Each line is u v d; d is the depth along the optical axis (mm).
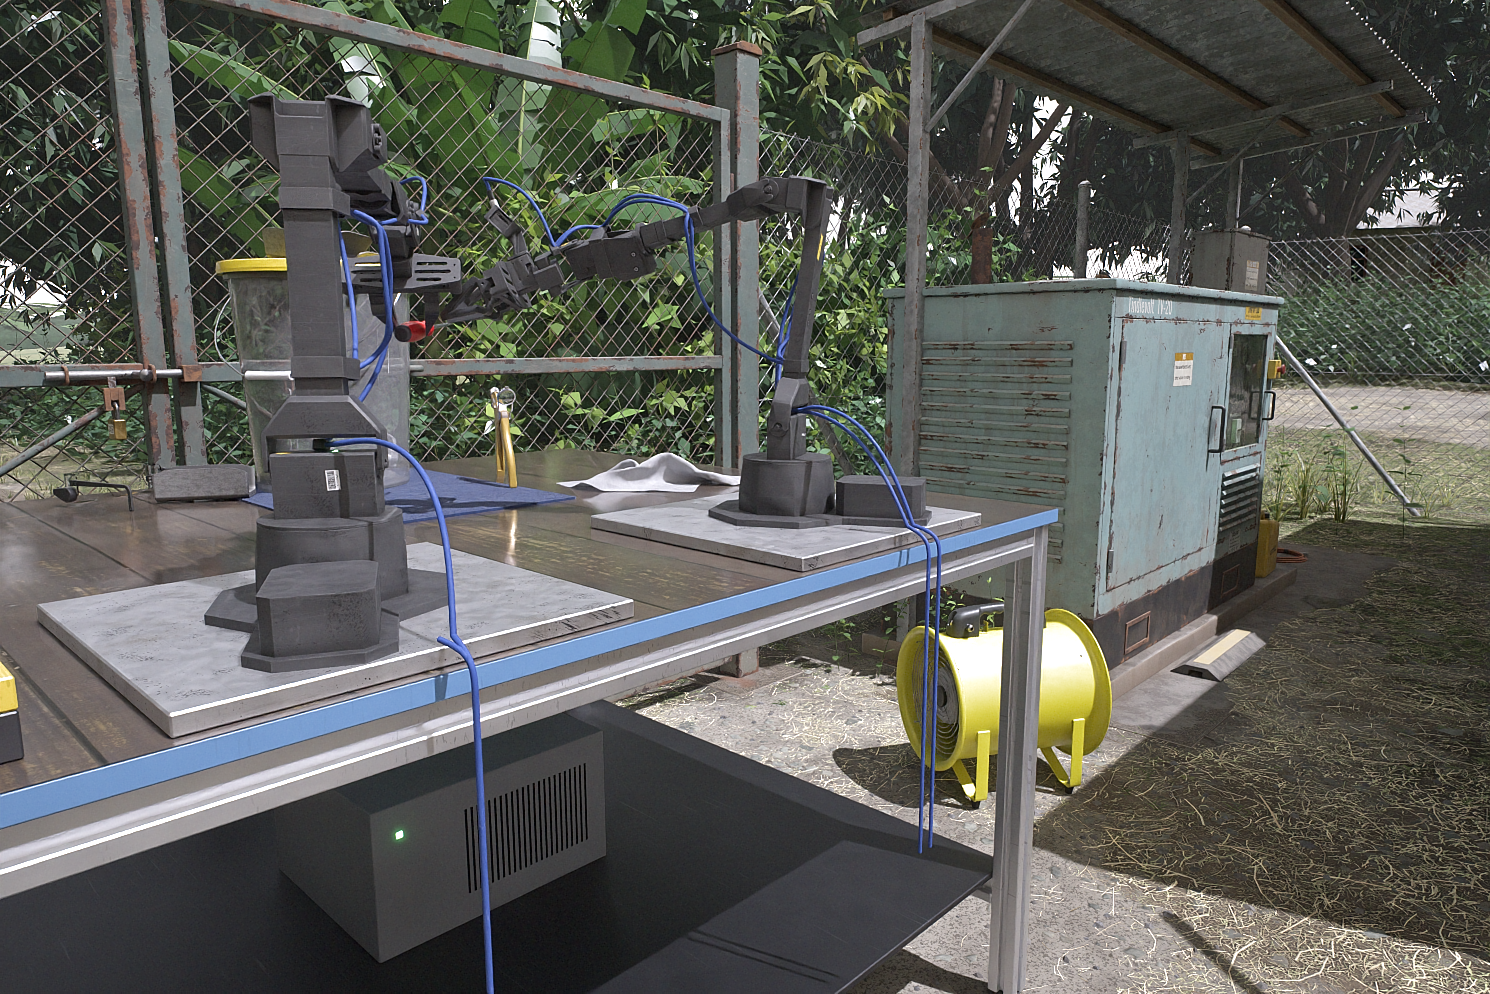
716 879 1579
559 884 1565
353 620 720
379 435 863
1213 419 3487
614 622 886
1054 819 2257
